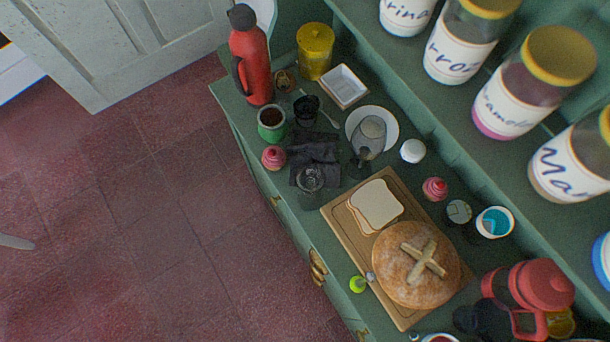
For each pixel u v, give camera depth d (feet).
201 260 5.657
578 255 1.666
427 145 3.240
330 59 3.307
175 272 5.584
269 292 5.495
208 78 6.920
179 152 6.338
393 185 3.010
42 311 5.354
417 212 2.927
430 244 2.573
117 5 5.290
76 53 5.471
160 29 6.031
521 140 1.883
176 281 5.535
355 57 3.580
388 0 1.952
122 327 5.288
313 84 3.465
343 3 2.216
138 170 6.203
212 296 5.462
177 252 5.698
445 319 2.704
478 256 2.881
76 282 5.511
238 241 5.775
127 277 5.549
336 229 2.866
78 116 6.576
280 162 3.031
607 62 1.605
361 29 2.143
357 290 2.727
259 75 2.894
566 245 1.682
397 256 2.532
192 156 6.313
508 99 1.600
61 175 6.150
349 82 3.379
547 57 1.435
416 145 3.012
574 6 1.600
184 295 5.462
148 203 5.988
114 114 6.602
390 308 2.654
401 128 3.300
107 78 6.131
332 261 2.851
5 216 5.875
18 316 5.324
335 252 2.877
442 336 2.618
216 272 5.599
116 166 6.224
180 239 5.775
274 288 5.517
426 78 2.019
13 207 5.932
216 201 6.016
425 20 2.009
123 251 5.693
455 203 2.873
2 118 6.547
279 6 3.026
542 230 1.707
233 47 2.637
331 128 3.291
